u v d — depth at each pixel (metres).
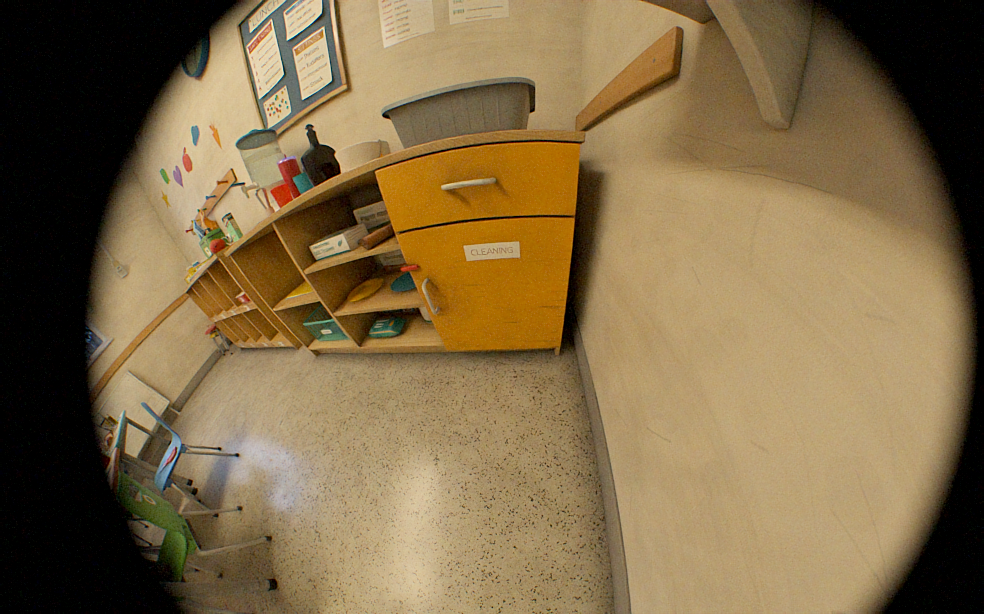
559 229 0.440
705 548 0.119
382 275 0.821
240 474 0.300
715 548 0.107
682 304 0.220
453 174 0.333
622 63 0.177
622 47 0.152
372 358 0.837
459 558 0.341
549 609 0.251
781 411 0.088
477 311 0.628
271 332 0.816
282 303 0.571
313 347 0.778
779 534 0.055
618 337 0.434
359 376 0.758
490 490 0.483
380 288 0.723
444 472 0.512
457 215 0.403
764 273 0.103
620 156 0.306
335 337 0.825
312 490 0.385
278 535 0.228
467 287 0.558
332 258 0.481
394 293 0.680
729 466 0.129
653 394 0.291
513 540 0.385
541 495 0.473
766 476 0.087
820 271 0.056
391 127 0.444
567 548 0.366
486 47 0.282
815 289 0.062
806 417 0.066
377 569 0.276
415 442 0.573
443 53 0.278
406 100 0.228
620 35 0.136
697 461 0.175
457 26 0.209
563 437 0.597
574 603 0.258
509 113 0.293
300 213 0.395
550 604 0.260
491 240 0.457
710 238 0.157
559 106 0.455
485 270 0.520
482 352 0.860
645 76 0.137
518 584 0.300
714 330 0.168
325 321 0.704
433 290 0.558
